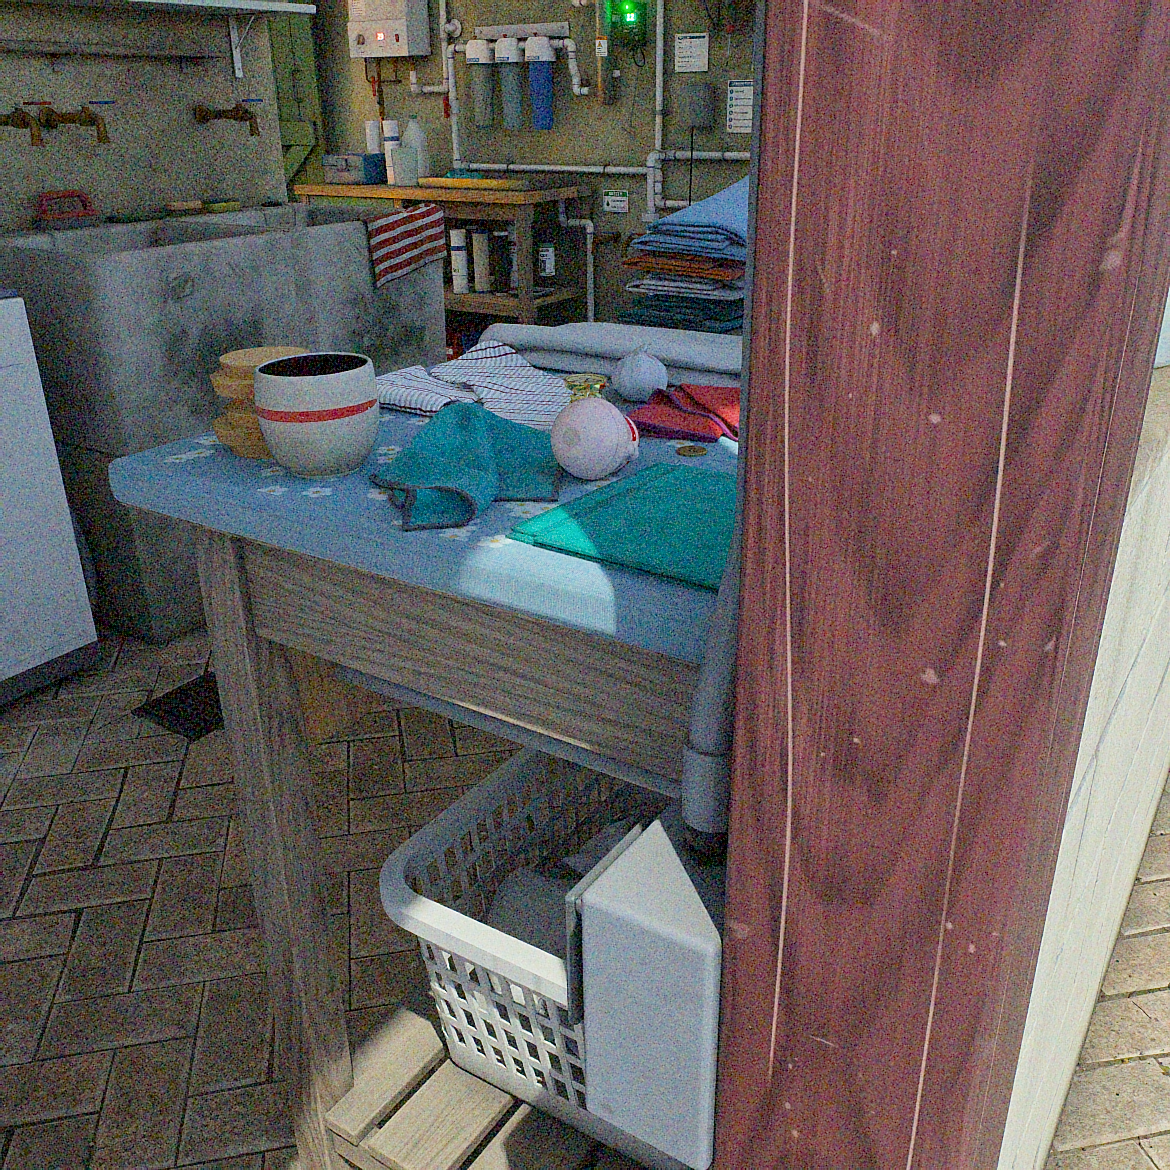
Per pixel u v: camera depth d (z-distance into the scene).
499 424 0.868
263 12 2.839
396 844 1.825
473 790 1.216
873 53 0.336
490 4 4.477
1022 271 0.334
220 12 2.830
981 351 0.349
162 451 0.890
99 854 1.818
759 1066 0.518
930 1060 0.460
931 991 0.447
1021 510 0.359
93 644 2.350
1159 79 0.302
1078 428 0.341
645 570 0.647
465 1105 1.147
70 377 2.302
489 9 4.488
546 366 1.127
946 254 0.345
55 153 2.616
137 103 2.760
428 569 0.707
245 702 0.942
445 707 0.955
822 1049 0.492
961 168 0.333
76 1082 1.389
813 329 0.377
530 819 1.889
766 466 0.405
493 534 0.710
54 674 2.288
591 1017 0.567
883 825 0.432
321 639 0.869
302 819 1.014
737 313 1.380
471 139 4.757
